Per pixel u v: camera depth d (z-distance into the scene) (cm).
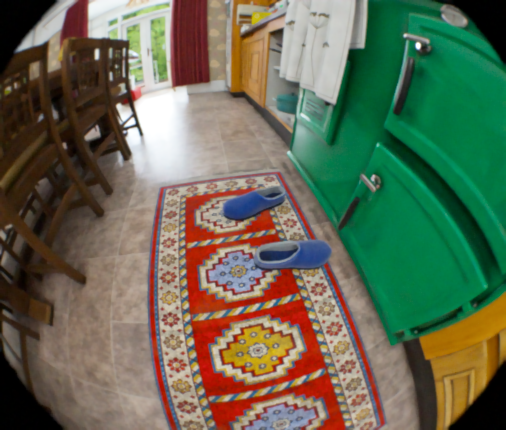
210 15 139.9
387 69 25.8
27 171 21.4
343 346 38.8
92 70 42.6
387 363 32.2
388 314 34.6
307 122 66.2
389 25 16.7
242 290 51.1
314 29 31.5
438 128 18.2
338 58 30.8
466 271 14.5
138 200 74.6
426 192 24.3
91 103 68.7
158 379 29.4
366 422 17.8
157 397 25.3
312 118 62.6
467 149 13.1
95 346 30.2
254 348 39.5
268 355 38.2
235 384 31.9
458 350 11.4
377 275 40.6
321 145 64.5
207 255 58.4
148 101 227.9
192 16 127.2
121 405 18.7
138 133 130.3
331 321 44.5
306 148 76.2
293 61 47.1
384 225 37.7
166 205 72.6
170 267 54.1
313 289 51.8
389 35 18.9
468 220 16.3
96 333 33.5
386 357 33.9
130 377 27.4
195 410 24.7
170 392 27.3
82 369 21.7
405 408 16.0
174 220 67.4
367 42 26.4
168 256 56.8
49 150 30.8
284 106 114.9
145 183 83.0
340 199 59.4
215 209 72.4
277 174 90.4
